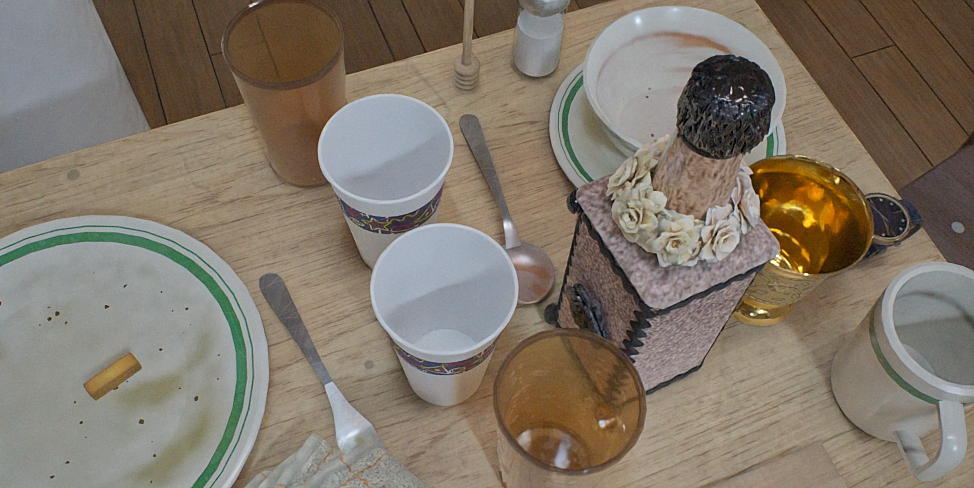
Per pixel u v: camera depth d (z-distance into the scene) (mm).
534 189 666
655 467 562
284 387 585
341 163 576
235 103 1651
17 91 1009
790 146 690
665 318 469
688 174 411
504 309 519
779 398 587
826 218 576
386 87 713
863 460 567
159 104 1647
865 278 633
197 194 659
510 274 499
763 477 556
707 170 405
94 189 659
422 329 591
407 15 1772
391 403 580
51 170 667
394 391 584
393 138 587
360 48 1723
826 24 1776
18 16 956
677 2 764
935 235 992
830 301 623
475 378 545
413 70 722
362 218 547
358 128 571
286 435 569
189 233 642
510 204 659
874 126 1649
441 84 715
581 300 522
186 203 655
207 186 662
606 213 468
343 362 594
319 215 651
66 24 1040
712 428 576
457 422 575
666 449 568
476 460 563
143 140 682
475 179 670
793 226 601
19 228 642
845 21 1781
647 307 456
